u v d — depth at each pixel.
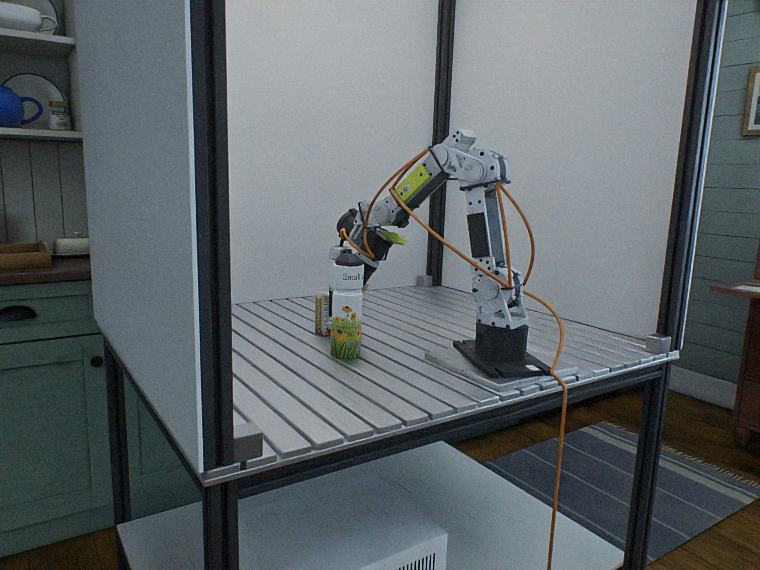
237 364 1.125
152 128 0.777
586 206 1.487
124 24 0.873
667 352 1.286
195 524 1.525
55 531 1.787
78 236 1.917
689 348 3.189
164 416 0.854
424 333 1.386
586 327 1.487
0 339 1.603
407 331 1.403
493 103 1.731
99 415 1.780
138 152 0.861
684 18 1.244
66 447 1.752
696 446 2.578
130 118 0.890
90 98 1.210
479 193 1.103
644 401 1.342
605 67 1.411
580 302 1.526
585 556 1.440
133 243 0.948
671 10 1.266
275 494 1.678
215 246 0.687
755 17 2.790
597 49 1.425
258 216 1.634
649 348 1.286
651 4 1.303
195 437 0.716
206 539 0.774
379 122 1.800
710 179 3.025
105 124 1.082
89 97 1.221
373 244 1.275
